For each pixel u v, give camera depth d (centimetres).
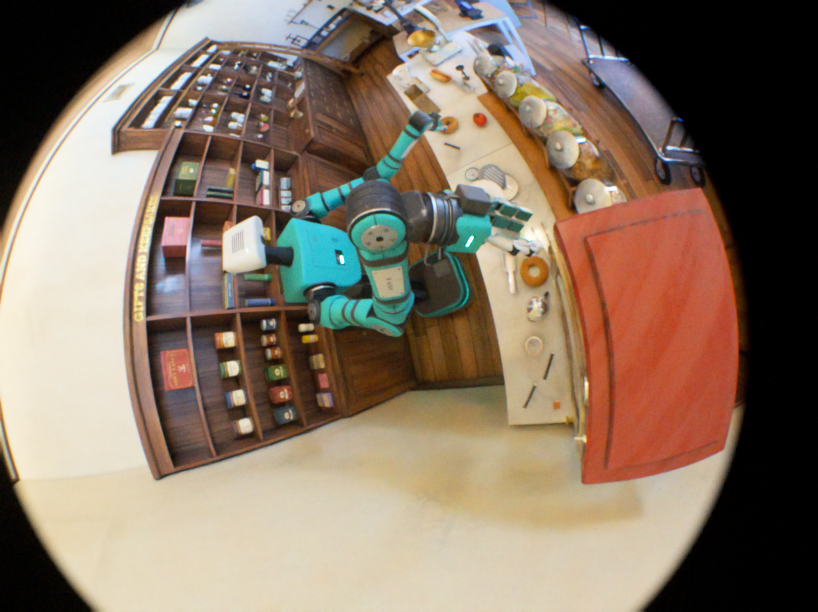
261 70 142.3
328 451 94.6
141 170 78.7
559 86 54.0
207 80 88.5
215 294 122.1
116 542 17.9
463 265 157.2
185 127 86.1
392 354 184.4
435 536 35.0
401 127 174.9
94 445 53.2
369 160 198.3
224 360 121.3
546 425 64.1
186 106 89.9
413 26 52.6
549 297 58.6
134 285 69.8
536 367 64.3
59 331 44.0
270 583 24.9
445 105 65.5
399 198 21.7
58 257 38.6
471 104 57.4
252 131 145.3
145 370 71.4
